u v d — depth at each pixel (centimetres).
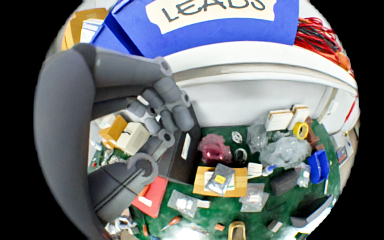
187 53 7.2
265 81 35.6
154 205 31.9
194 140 46.5
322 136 26.6
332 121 31.4
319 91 25.2
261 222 17.4
